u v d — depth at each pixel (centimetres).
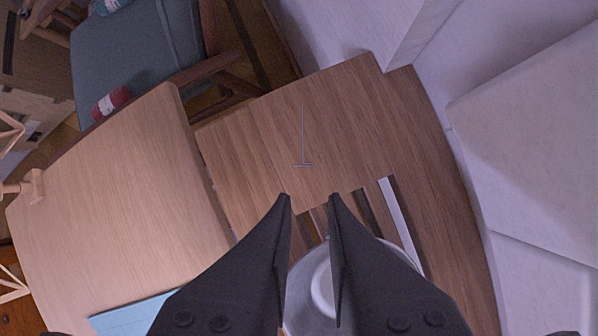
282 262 7.5
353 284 5.8
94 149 38.1
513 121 8.0
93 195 38.0
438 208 18.6
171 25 45.0
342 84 19.2
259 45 111.3
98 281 38.0
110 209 37.7
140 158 37.2
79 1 101.5
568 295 6.7
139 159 37.3
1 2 59.1
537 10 6.3
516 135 8.1
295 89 19.4
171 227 36.8
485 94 9.1
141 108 37.3
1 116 20.5
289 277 15.3
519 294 10.6
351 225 8.3
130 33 72.9
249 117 19.7
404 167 18.8
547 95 5.9
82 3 104.2
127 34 72.9
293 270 15.3
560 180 6.4
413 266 14.7
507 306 12.2
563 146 5.9
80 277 38.5
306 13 36.3
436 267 18.5
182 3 40.6
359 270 6.1
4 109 74.2
